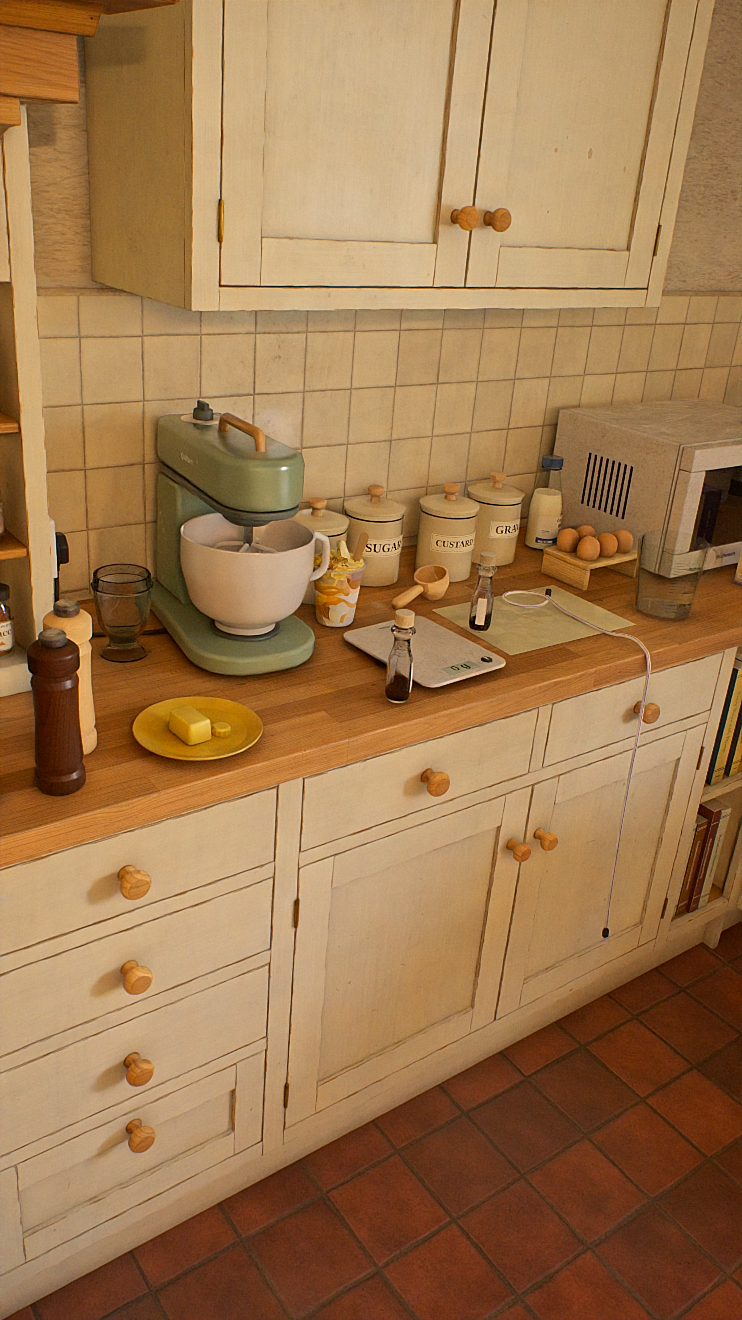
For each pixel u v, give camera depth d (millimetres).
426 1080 2000
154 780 1267
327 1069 1730
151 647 1611
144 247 1417
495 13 1437
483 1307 1634
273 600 1510
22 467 1327
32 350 1275
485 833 1736
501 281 1621
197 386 1740
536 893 1883
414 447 2063
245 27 1247
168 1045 1475
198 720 1337
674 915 2289
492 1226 1762
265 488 1439
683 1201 1833
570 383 2248
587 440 2138
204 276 1336
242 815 1390
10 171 1185
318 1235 1724
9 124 1027
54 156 1485
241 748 1320
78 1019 1358
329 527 1764
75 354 1601
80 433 1654
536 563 2103
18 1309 1576
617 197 1705
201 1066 1533
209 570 1483
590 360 2257
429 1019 1850
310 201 1391
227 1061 1563
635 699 1830
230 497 1451
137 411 1695
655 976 2357
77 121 1485
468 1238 1739
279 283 1401
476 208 1541
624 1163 1896
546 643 1735
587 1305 1649
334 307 1465
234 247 1345
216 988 1488
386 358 1942
